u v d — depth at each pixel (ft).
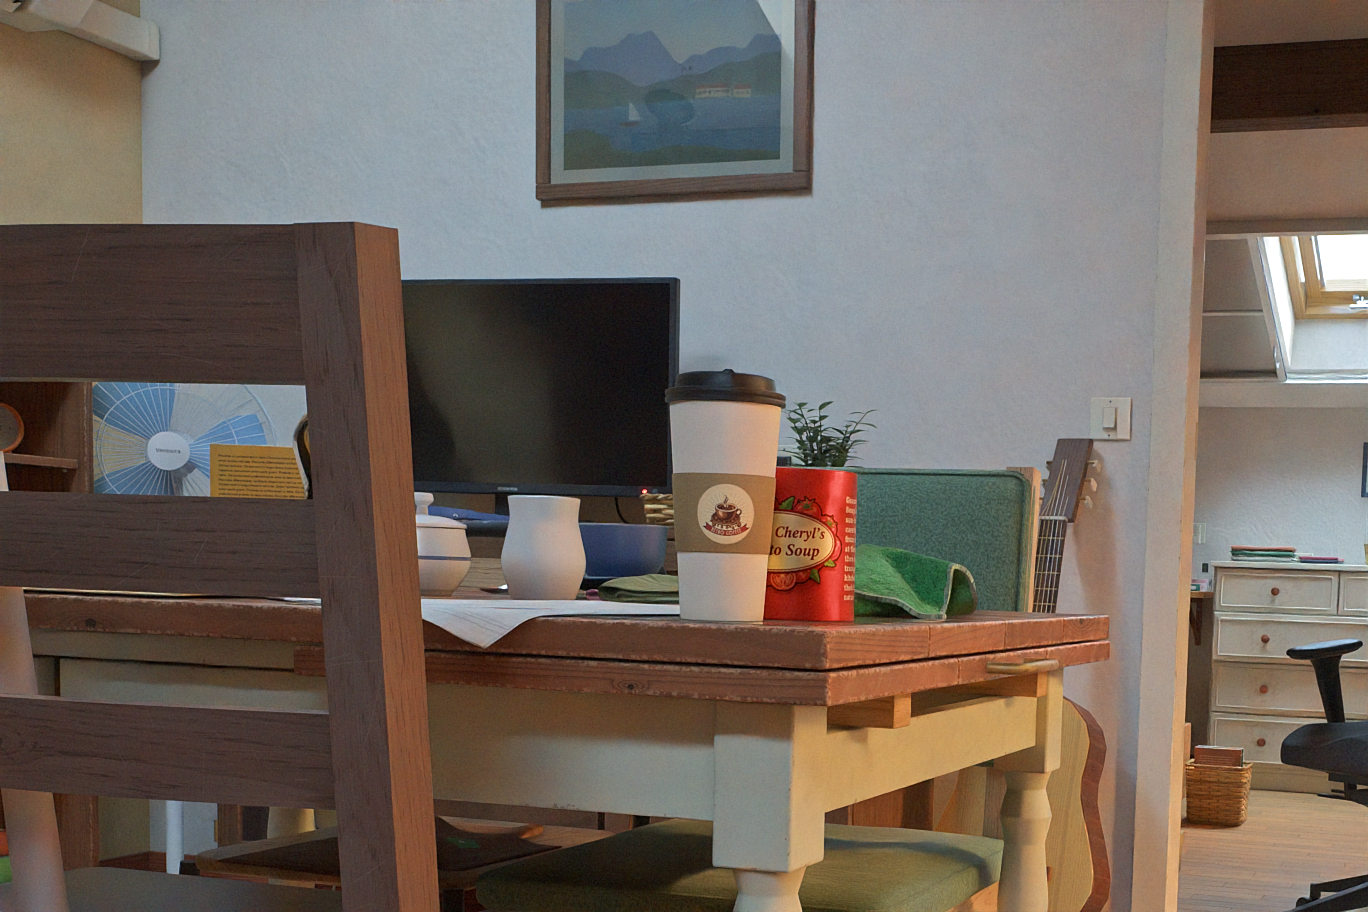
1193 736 22.756
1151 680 10.457
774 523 3.888
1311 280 20.683
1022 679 5.372
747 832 3.727
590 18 11.216
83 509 2.801
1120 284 10.364
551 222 11.456
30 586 2.838
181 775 2.856
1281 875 14.838
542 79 11.311
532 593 4.996
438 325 10.978
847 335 10.902
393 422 2.701
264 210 12.111
